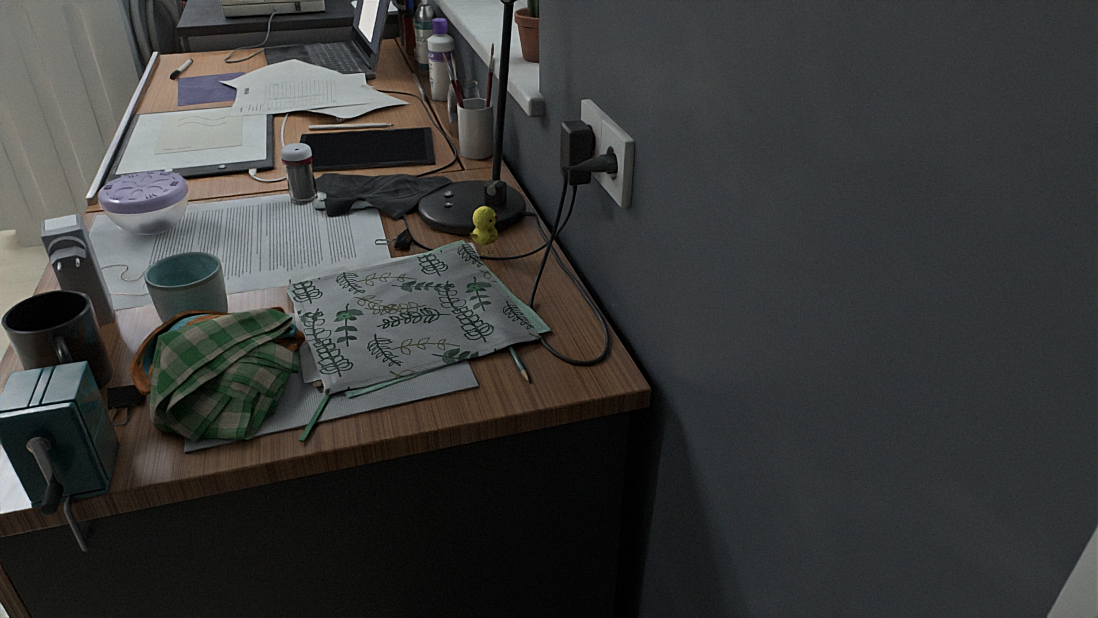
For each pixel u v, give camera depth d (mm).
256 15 2076
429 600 947
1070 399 375
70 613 794
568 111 1062
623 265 946
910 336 477
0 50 2344
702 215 722
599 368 883
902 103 453
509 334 920
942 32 417
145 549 779
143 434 787
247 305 990
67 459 687
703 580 854
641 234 874
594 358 899
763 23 578
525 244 1130
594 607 1054
